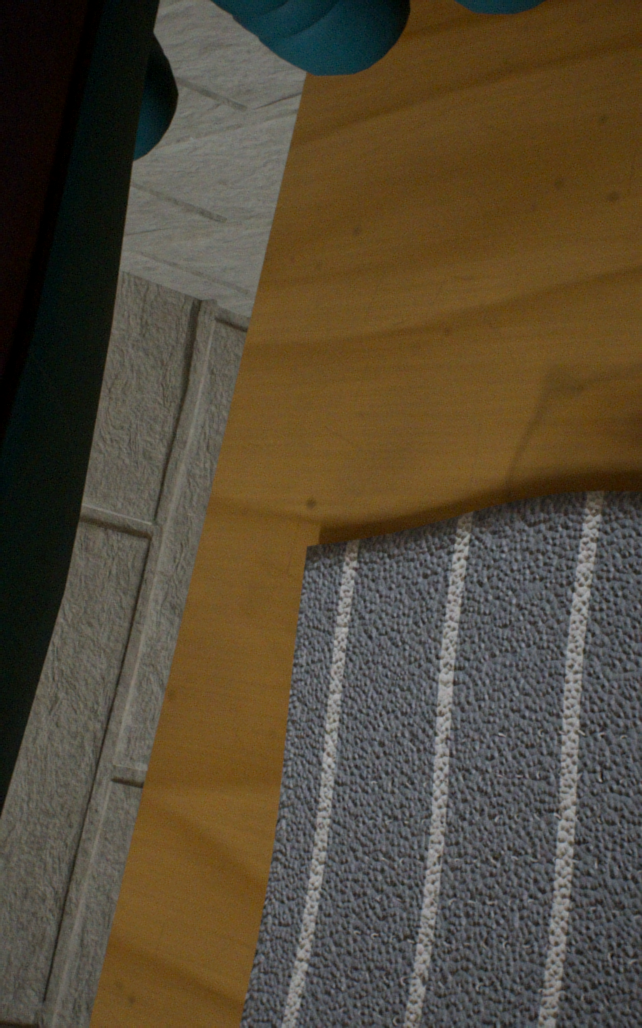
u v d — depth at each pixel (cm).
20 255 6.2
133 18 7.2
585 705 51.3
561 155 58.5
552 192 58.4
